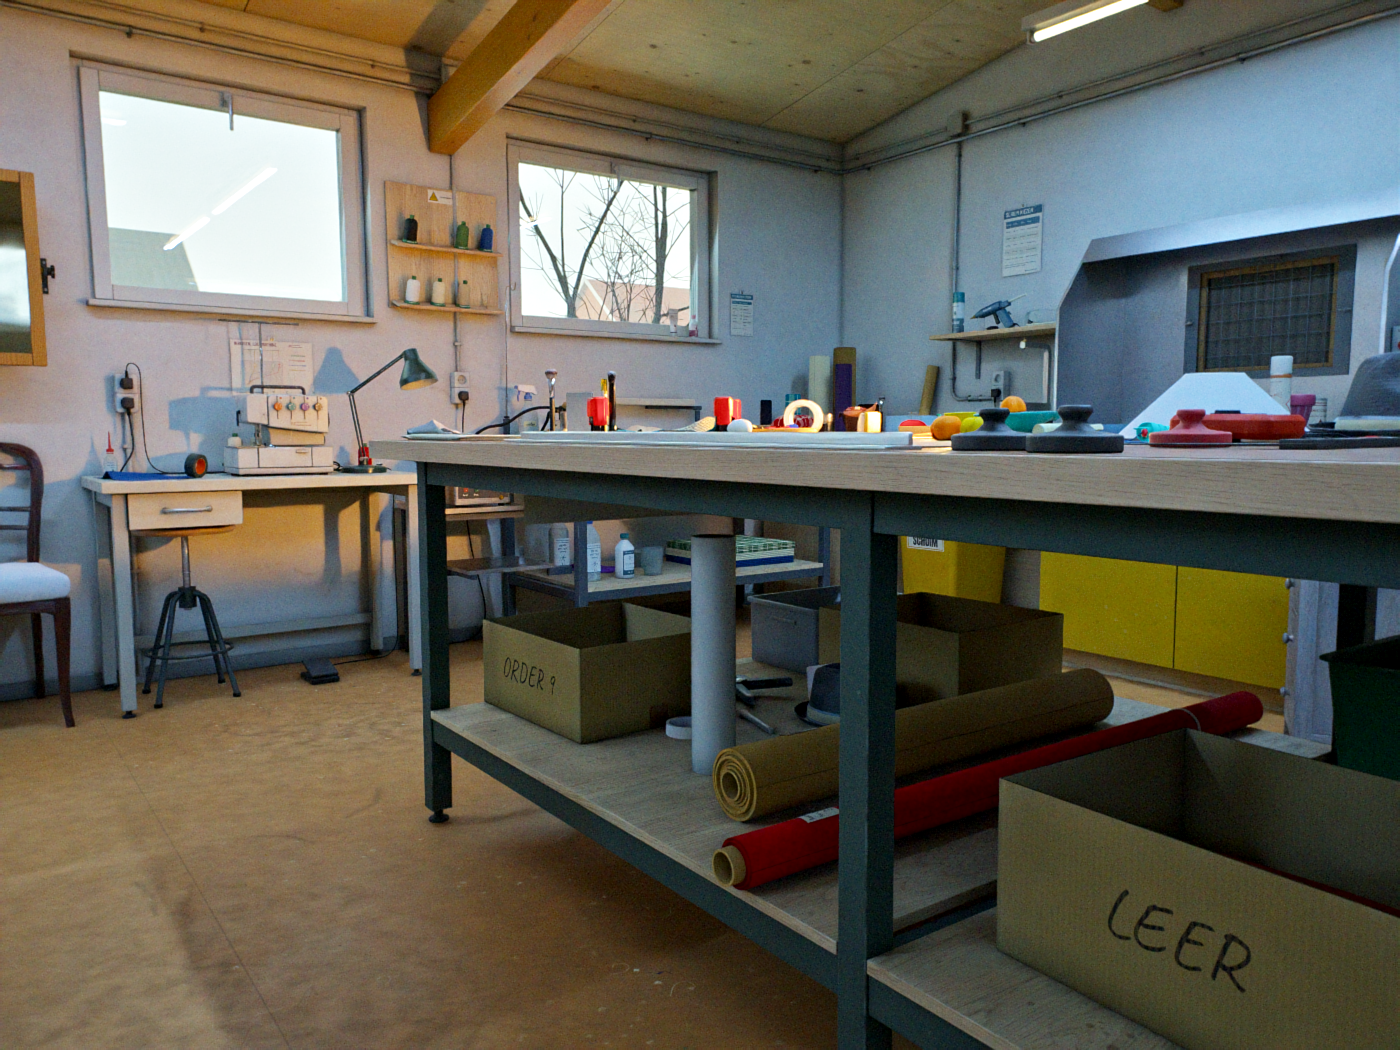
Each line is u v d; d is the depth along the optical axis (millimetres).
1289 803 1396
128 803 2613
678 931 1930
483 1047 1577
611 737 2205
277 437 3769
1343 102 3698
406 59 4250
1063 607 3991
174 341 3830
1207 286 3989
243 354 3963
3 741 3144
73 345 3650
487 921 1973
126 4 3675
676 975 1777
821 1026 1627
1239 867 1048
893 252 5414
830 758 1793
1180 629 3621
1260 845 1432
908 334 5361
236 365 3951
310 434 3836
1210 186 4080
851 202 5639
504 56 3727
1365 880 1327
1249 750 1436
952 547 4552
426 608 2412
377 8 3939
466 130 4148
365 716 3378
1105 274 4172
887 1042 1325
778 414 5539
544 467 1717
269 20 3943
